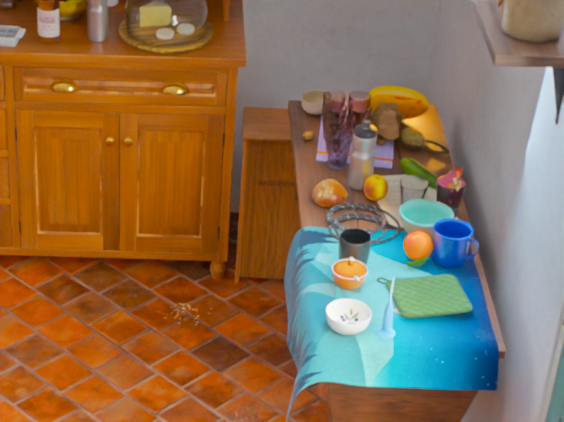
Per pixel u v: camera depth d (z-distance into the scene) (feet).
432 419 13.003
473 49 15.182
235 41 16.182
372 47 17.586
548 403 11.843
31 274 17.782
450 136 16.301
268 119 16.720
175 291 17.539
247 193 16.912
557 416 11.557
